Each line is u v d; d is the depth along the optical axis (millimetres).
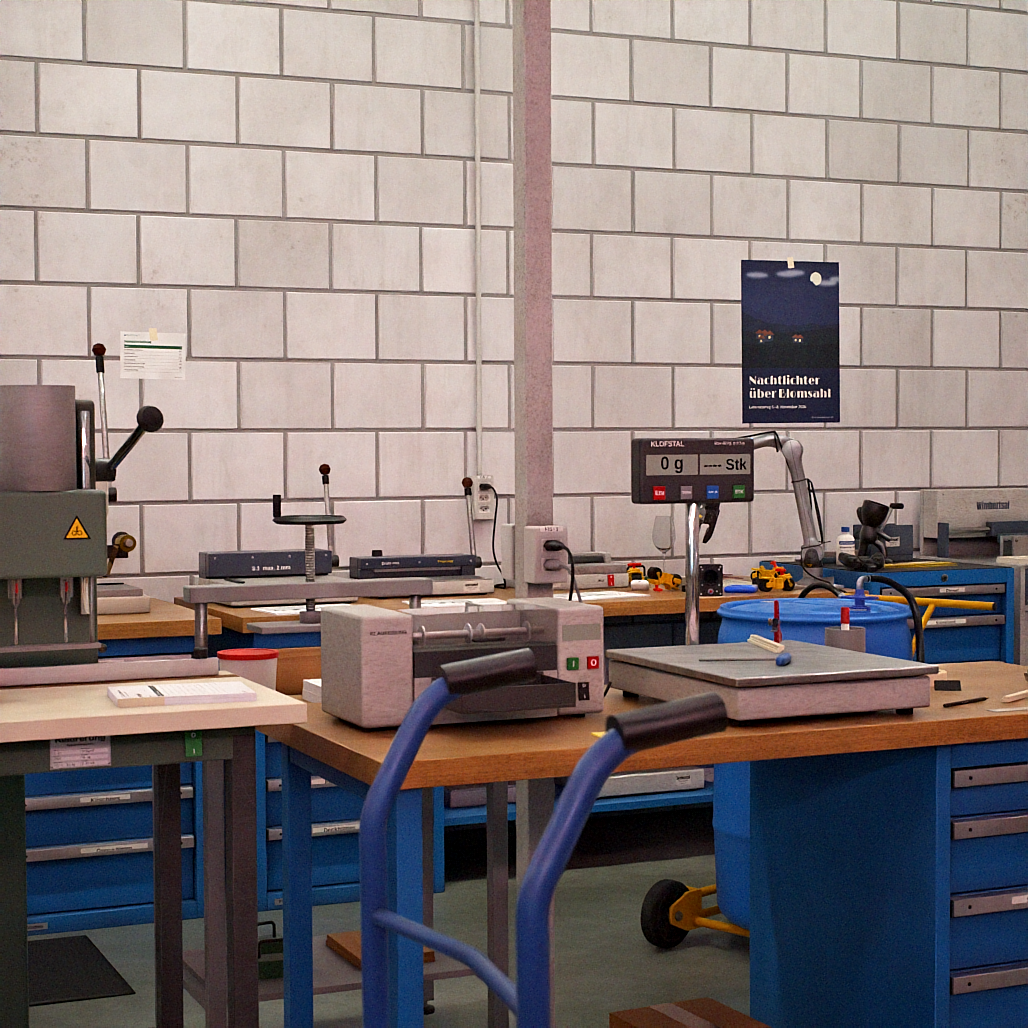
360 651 3287
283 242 6324
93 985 4777
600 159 6775
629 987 4756
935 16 7319
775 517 7111
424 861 4528
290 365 6348
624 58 6799
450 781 3040
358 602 5942
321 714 3523
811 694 3373
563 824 1425
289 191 6326
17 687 3144
